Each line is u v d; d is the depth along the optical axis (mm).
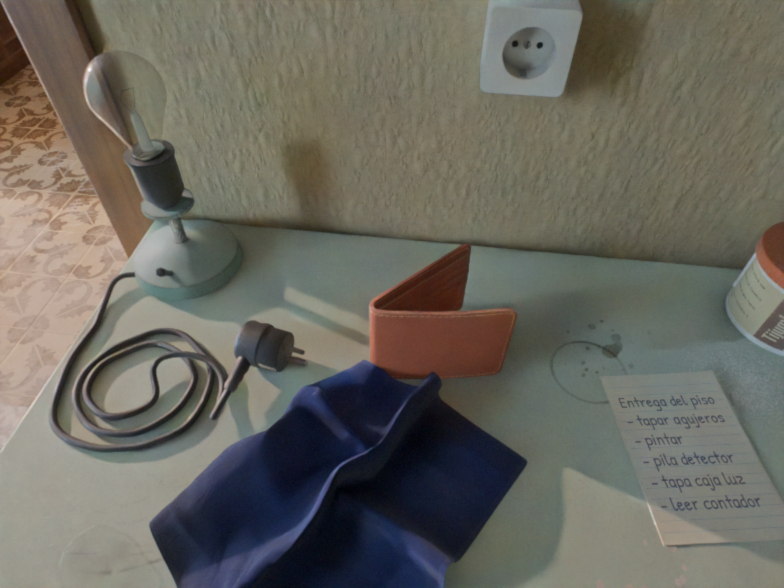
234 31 454
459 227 581
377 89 476
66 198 1859
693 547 366
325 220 598
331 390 442
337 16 434
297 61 466
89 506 382
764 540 369
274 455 380
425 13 424
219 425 427
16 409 1288
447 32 433
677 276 546
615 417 433
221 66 479
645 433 423
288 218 603
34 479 395
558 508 383
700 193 513
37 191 1886
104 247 1688
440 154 517
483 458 405
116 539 367
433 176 537
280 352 440
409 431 419
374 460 376
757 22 399
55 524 373
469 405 441
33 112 2265
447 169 529
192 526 359
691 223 539
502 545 366
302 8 433
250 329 445
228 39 460
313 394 412
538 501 387
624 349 482
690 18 403
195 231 543
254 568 331
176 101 511
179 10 447
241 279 539
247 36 456
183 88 499
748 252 557
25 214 1797
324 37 448
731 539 369
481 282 538
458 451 408
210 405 439
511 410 438
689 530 372
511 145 500
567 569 356
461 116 485
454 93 470
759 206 515
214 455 409
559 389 452
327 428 409
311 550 361
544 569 356
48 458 406
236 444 383
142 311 508
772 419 434
